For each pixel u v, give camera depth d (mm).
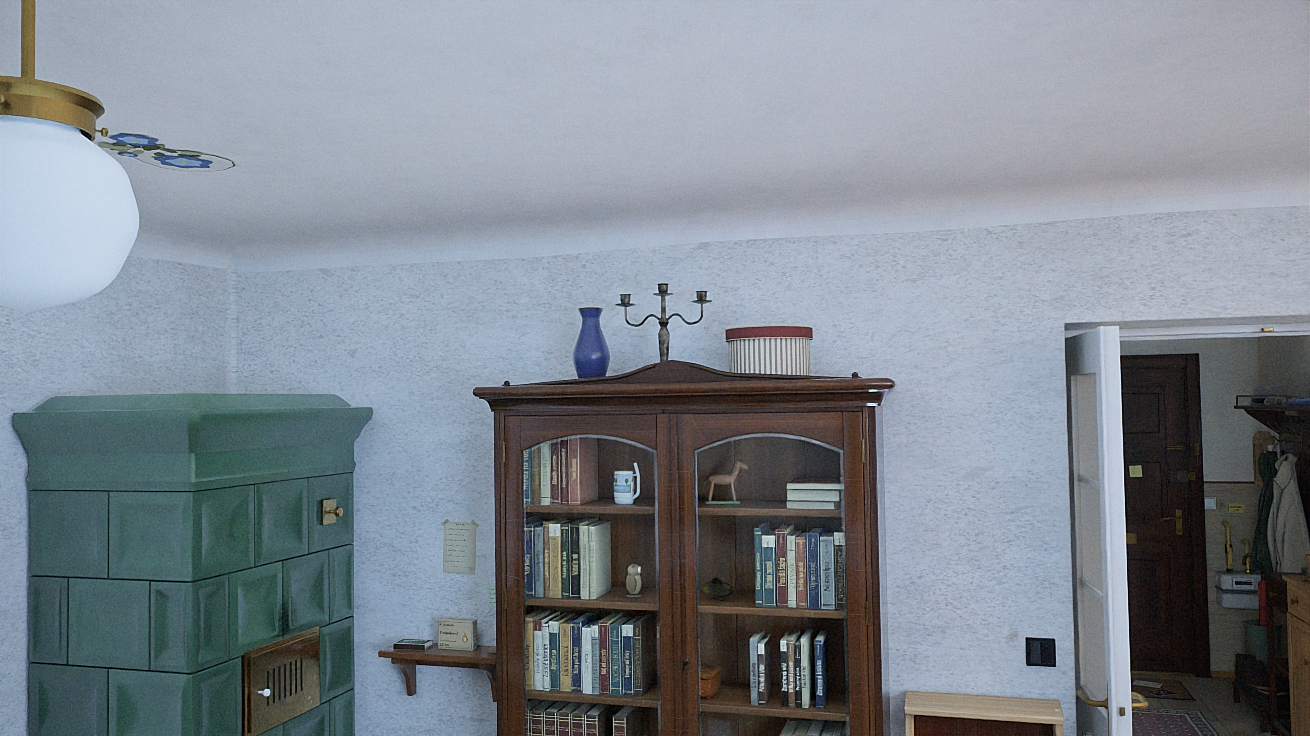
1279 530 5681
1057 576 2845
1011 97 1965
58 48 1614
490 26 1549
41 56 1650
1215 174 2669
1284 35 1651
